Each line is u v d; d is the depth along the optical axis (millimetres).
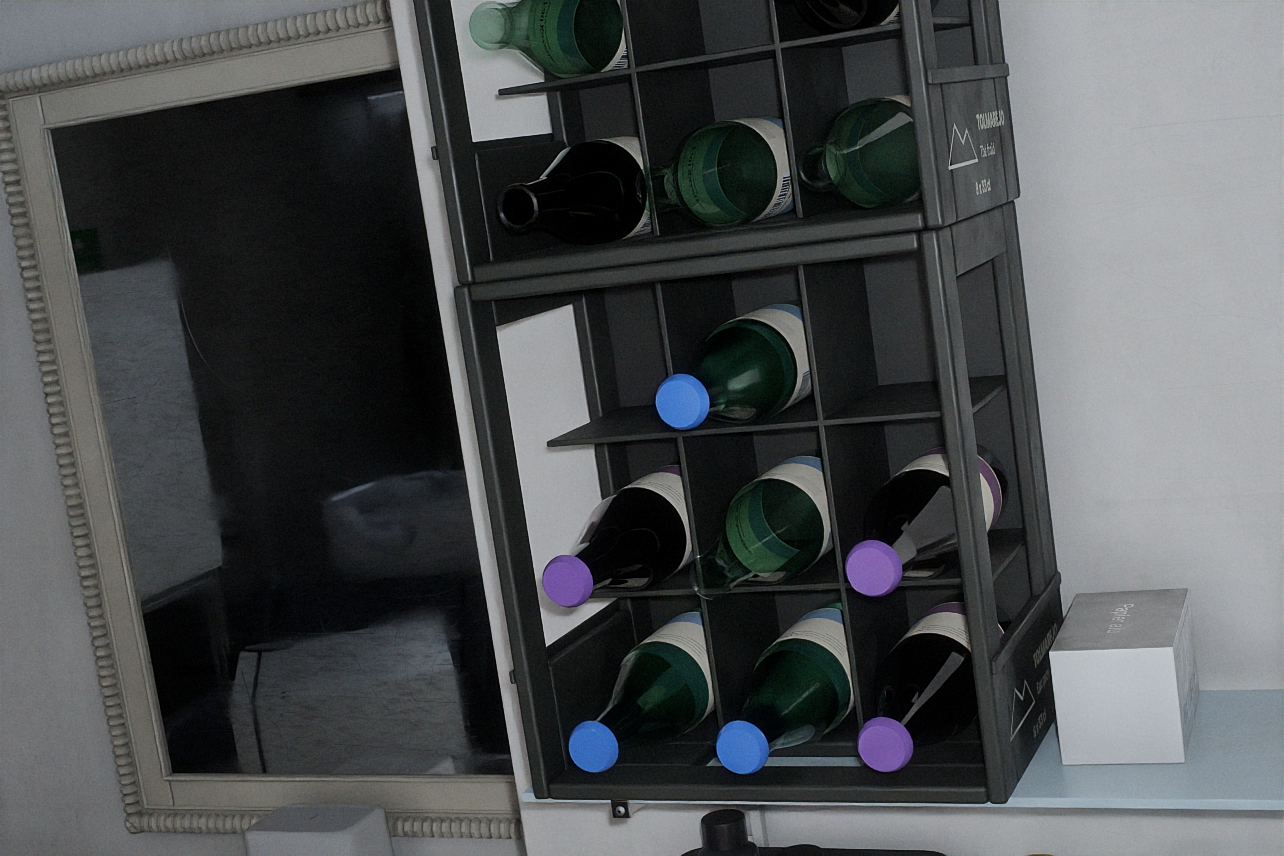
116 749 2185
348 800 2079
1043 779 1078
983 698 1039
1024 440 1165
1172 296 1165
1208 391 1167
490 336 1140
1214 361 1162
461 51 1325
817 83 1144
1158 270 1165
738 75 1227
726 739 1077
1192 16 1129
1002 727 1048
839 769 1112
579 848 1413
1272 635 1180
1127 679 1072
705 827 1270
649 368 1292
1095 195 1172
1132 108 1153
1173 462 1184
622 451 1302
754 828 1339
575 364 1337
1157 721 1070
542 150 1214
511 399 1363
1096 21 1151
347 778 2072
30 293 2106
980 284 1190
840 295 1168
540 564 1380
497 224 1150
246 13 1959
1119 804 1033
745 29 1219
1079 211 1177
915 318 1211
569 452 1352
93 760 2240
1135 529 1202
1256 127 1127
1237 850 1215
